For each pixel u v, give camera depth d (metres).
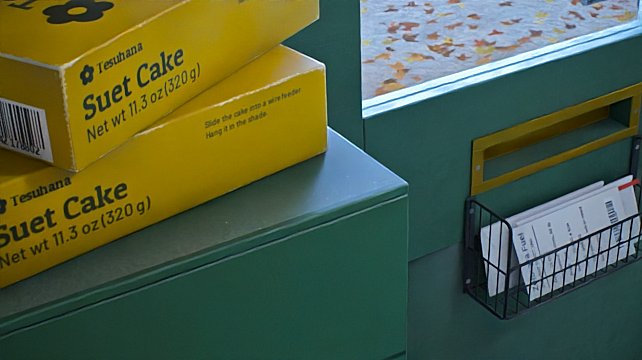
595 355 1.872
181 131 0.321
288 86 0.342
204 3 0.321
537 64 1.480
